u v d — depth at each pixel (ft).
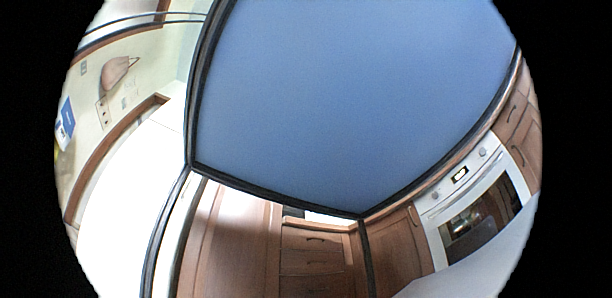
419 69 0.701
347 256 2.558
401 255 1.707
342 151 1.259
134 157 1.386
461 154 1.285
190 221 1.847
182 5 2.589
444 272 0.421
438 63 0.625
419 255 1.419
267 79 0.829
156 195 1.393
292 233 2.392
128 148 1.354
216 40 0.596
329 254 2.420
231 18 0.538
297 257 2.108
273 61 0.751
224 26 0.566
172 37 3.508
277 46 0.688
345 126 1.077
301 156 1.297
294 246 2.232
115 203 0.818
